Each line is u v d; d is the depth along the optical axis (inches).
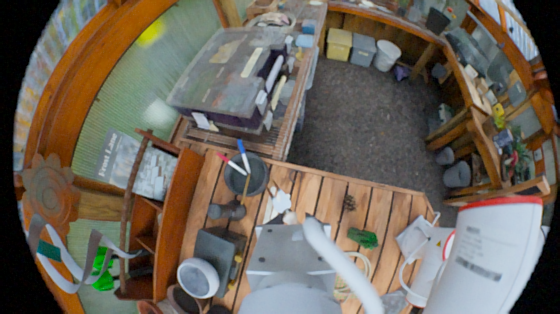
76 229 7.85
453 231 10.72
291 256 5.43
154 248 17.73
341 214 21.27
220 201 23.05
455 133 36.49
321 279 4.47
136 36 11.89
